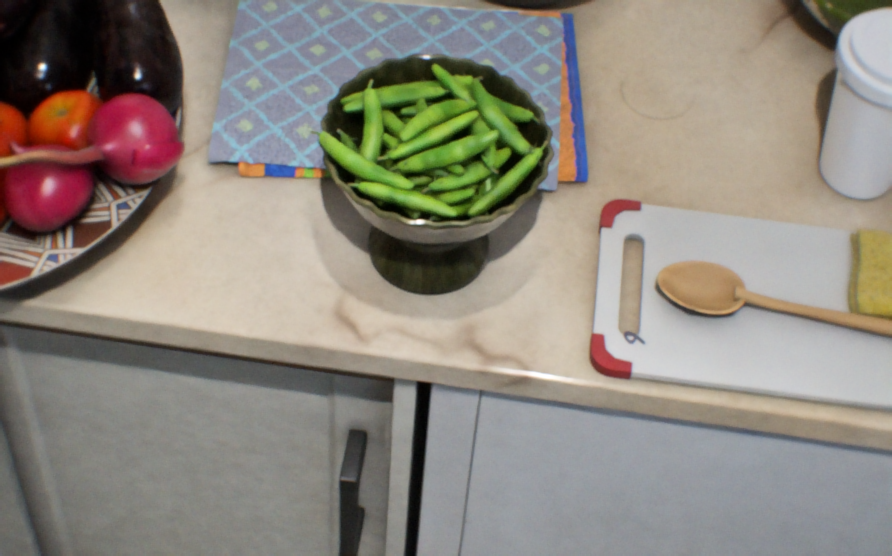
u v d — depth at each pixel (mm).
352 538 1369
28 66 1213
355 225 1233
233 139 1255
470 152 1089
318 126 1265
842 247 1232
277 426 1348
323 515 1458
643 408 1165
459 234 1096
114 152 1139
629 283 1211
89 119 1183
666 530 1318
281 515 1469
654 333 1171
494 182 1115
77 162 1124
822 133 1321
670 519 1304
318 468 1393
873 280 1199
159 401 1344
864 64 1168
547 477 1280
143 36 1196
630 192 1269
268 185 1254
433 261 1180
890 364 1164
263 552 1531
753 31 1395
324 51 1319
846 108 1208
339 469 1380
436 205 1088
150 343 1216
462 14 1356
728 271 1191
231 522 1493
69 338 1288
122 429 1389
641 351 1160
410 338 1169
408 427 1253
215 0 1384
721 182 1281
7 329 1287
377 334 1170
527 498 1310
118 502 1494
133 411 1363
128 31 1197
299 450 1374
